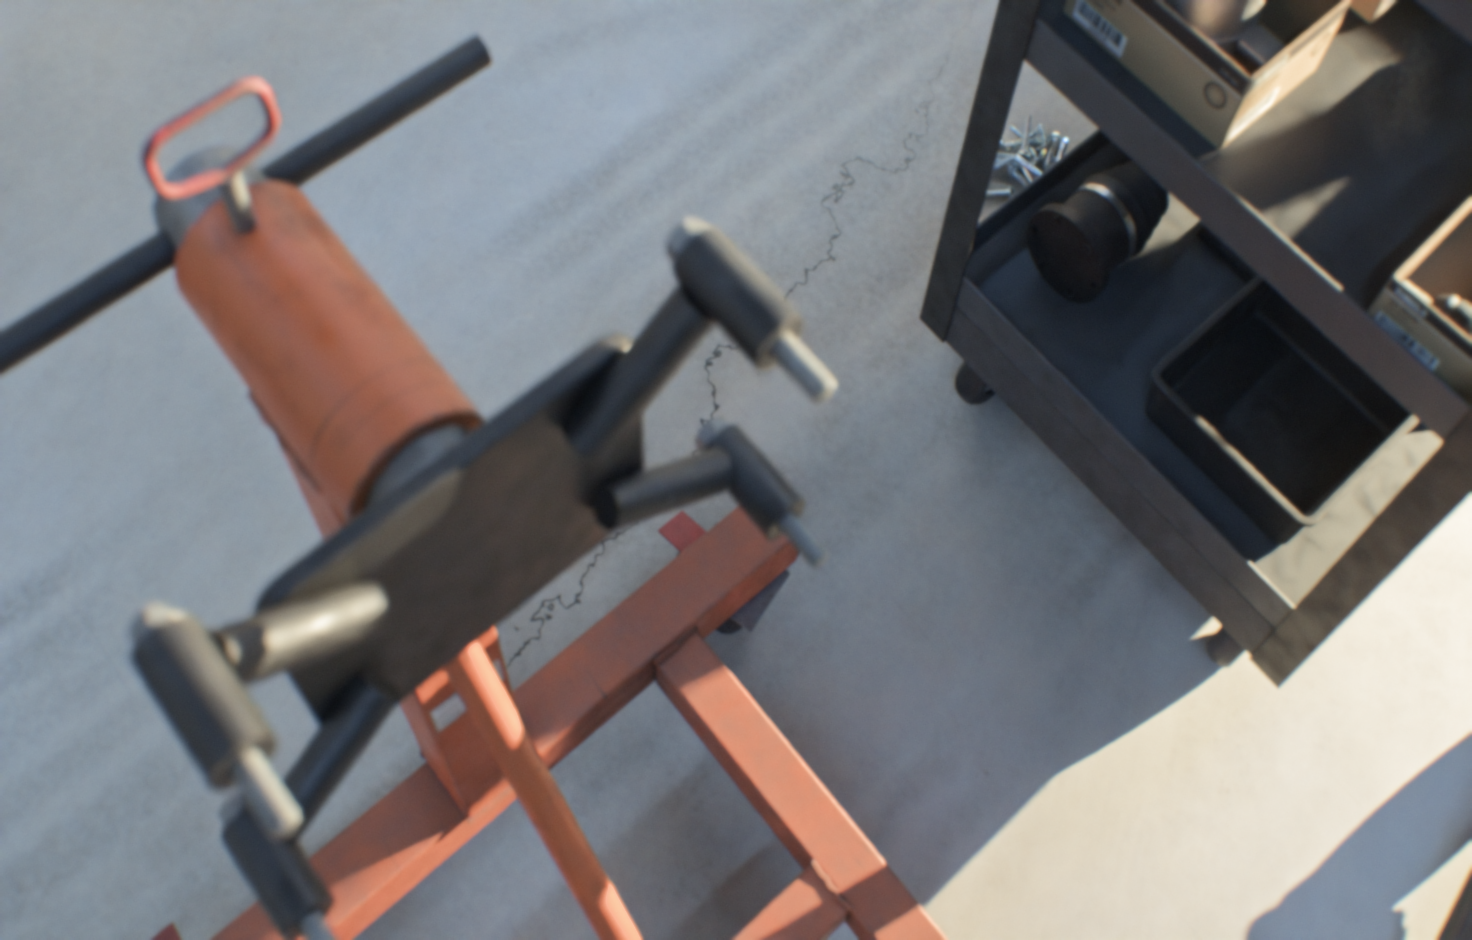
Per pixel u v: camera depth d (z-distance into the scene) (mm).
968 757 1474
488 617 727
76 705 1458
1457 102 1182
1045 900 1414
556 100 1825
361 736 668
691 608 1327
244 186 714
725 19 1897
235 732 507
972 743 1480
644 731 1471
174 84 1810
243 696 519
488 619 729
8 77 1804
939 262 1454
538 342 1668
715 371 1661
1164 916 1412
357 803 1427
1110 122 1145
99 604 1506
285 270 691
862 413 1645
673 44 1874
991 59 1216
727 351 1674
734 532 1362
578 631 1515
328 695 660
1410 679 1532
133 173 1748
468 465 608
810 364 592
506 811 1429
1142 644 1536
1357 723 1508
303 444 679
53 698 1460
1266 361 1456
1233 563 1333
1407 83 1189
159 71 1818
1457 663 1542
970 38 1901
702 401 1643
